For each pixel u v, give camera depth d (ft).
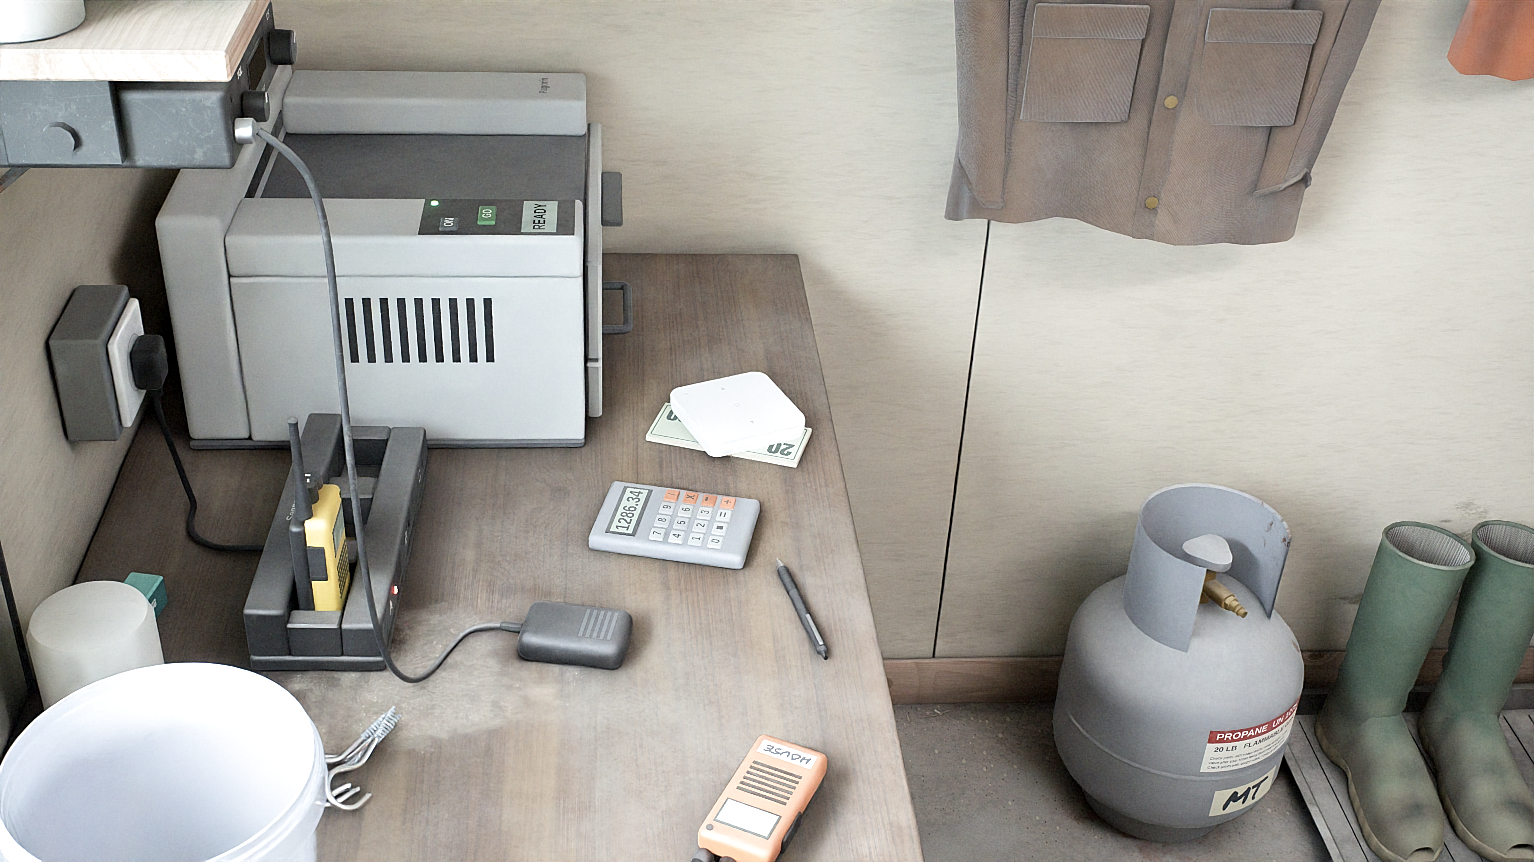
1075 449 7.529
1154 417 7.468
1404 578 7.307
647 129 6.547
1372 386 7.468
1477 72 6.452
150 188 5.760
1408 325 7.308
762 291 6.529
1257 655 7.054
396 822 4.150
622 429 5.672
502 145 6.042
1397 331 7.321
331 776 4.165
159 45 3.226
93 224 5.115
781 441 5.607
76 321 4.739
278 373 5.322
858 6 6.344
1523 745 8.157
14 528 4.416
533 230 5.174
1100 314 7.158
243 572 4.942
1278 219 6.608
